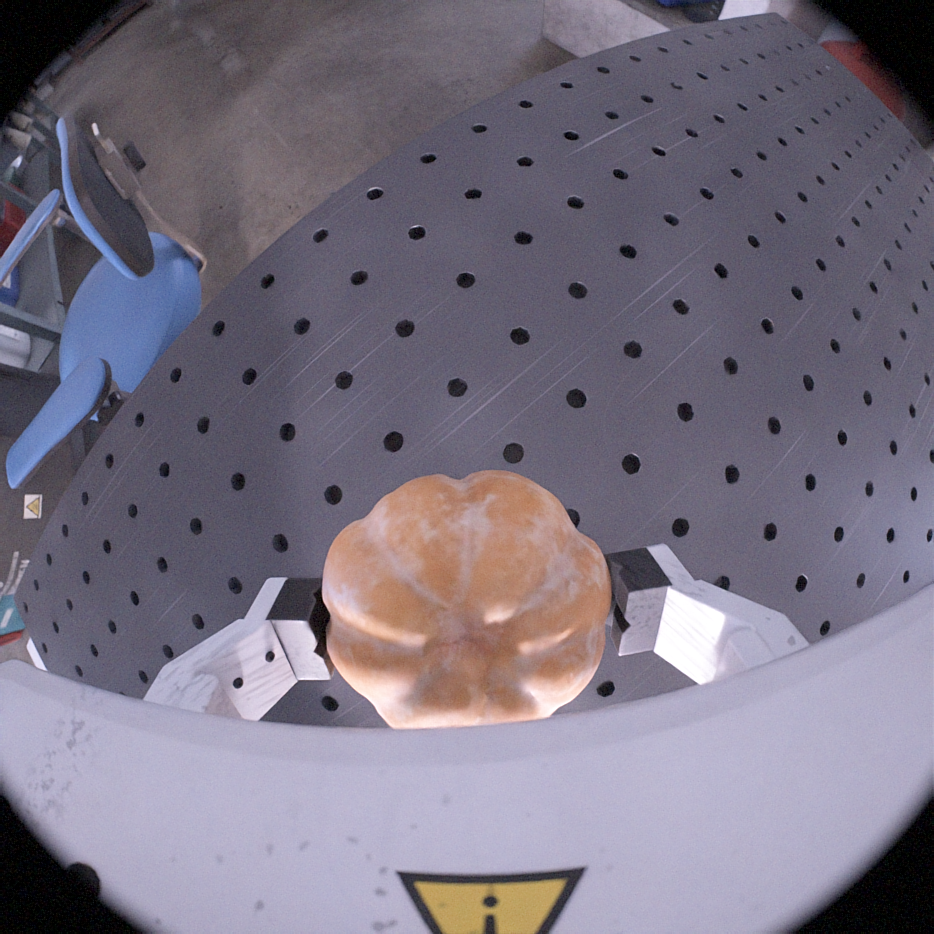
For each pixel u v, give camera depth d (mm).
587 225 260
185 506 266
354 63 1075
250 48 1135
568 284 258
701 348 250
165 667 59
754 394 246
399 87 1050
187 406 271
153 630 263
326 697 261
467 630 72
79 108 1256
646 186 259
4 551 492
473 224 265
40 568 276
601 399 253
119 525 270
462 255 264
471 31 1057
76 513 275
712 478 245
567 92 269
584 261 259
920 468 230
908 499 230
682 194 257
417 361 261
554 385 255
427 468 257
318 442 262
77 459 702
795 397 244
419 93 1042
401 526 74
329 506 259
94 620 268
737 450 245
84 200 239
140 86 1193
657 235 257
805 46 261
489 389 257
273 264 273
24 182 960
